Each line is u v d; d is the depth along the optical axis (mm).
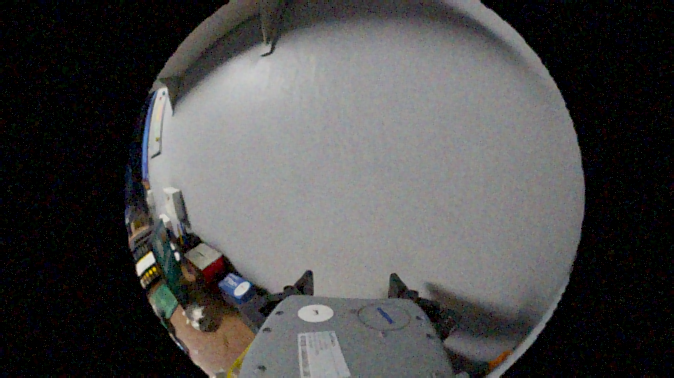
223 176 245
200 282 265
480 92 130
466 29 103
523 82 101
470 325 211
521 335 188
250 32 161
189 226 349
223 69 191
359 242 211
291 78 174
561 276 121
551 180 120
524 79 98
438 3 95
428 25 117
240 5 87
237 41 169
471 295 195
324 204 209
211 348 130
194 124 241
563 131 85
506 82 113
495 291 183
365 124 172
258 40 164
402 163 174
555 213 125
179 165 294
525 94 106
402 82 150
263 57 172
